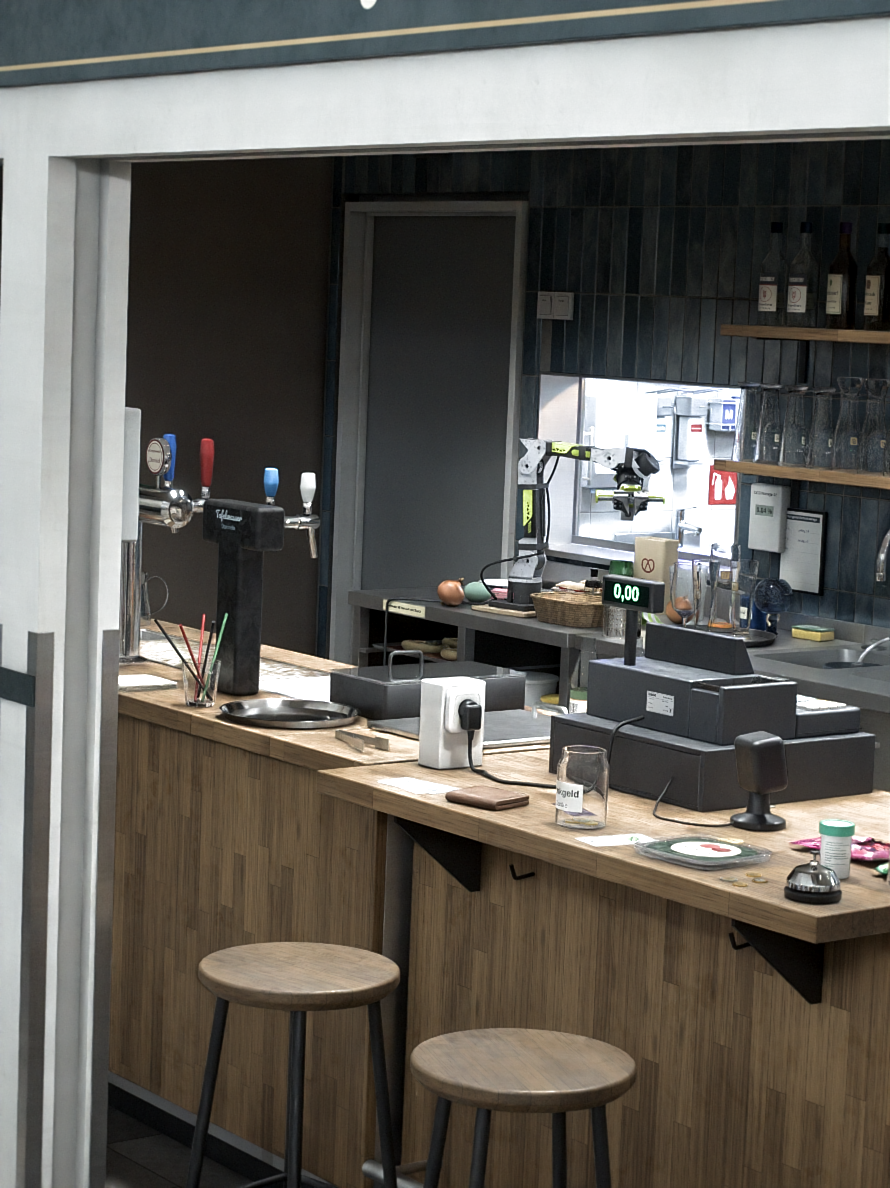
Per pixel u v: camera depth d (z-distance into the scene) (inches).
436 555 341.44
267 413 348.94
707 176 293.24
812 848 165.76
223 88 148.79
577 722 185.97
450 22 130.81
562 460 320.90
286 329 349.26
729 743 178.19
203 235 340.04
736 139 122.26
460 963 187.89
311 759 194.93
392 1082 194.23
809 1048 160.30
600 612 279.76
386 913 192.15
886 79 108.85
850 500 277.47
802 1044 160.77
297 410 351.73
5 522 171.25
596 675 187.82
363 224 349.18
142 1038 218.25
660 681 182.42
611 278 306.56
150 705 213.04
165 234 336.66
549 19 124.74
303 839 198.27
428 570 342.92
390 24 134.78
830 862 156.95
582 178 310.03
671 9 117.98
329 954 174.71
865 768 184.98
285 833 200.19
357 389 351.56
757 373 287.89
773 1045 162.79
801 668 255.00
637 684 184.34
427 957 191.01
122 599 232.90
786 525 284.35
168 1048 214.99
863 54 109.82
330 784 184.69
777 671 252.20
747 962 164.37
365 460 353.06
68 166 165.98
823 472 268.35
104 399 169.38
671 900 169.80
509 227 327.13
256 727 203.07
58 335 166.88
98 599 170.76
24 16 165.35
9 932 172.81
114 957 221.46
